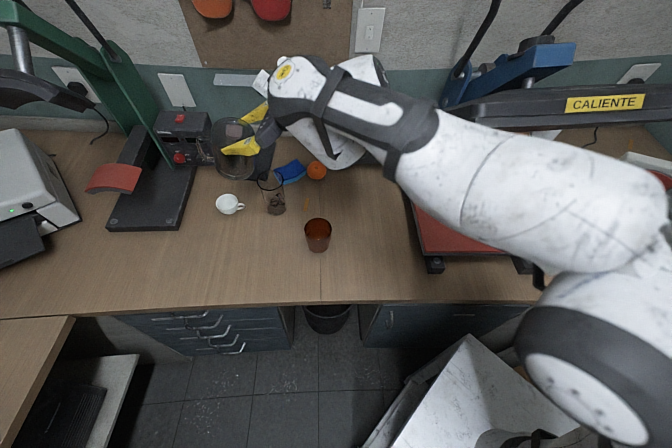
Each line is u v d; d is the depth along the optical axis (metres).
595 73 1.119
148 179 1.068
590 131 1.282
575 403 0.249
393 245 0.973
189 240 0.971
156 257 0.937
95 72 0.825
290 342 1.459
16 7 0.607
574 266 0.262
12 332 0.824
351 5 0.893
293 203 1.061
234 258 0.938
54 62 1.037
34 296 0.873
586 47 1.046
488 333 1.323
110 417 1.101
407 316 1.129
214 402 1.481
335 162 0.490
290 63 0.411
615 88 0.573
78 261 0.929
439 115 0.316
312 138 0.446
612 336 0.236
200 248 0.956
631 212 0.234
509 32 0.990
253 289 0.883
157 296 0.871
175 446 1.399
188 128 0.957
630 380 0.223
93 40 0.982
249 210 1.040
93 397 1.071
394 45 0.997
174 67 1.041
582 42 1.032
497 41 1.008
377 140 0.324
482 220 0.290
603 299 0.257
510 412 0.775
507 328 1.260
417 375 1.276
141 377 1.539
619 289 0.258
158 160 1.118
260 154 1.183
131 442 1.410
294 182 1.115
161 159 1.121
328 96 0.361
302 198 1.074
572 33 1.008
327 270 0.920
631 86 0.585
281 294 0.876
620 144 1.240
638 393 0.222
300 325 1.670
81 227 0.992
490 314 1.114
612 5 0.958
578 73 1.114
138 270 0.914
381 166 1.168
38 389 0.776
